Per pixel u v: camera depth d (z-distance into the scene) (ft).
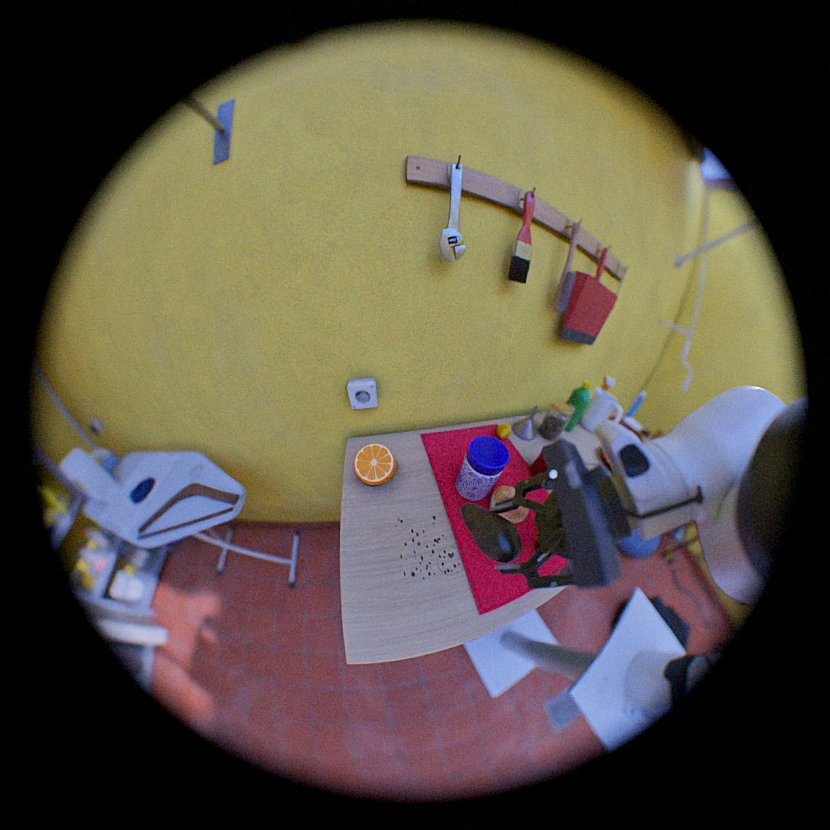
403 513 1.144
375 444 1.320
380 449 1.302
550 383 1.989
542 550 0.439
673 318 1.761
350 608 0.615
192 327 0.714
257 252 0.650
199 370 0.918
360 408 1.607
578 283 1.054
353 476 1.368
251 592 1.666
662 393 2.645
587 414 1.883
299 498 2.363
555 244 0.946
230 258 0.592
